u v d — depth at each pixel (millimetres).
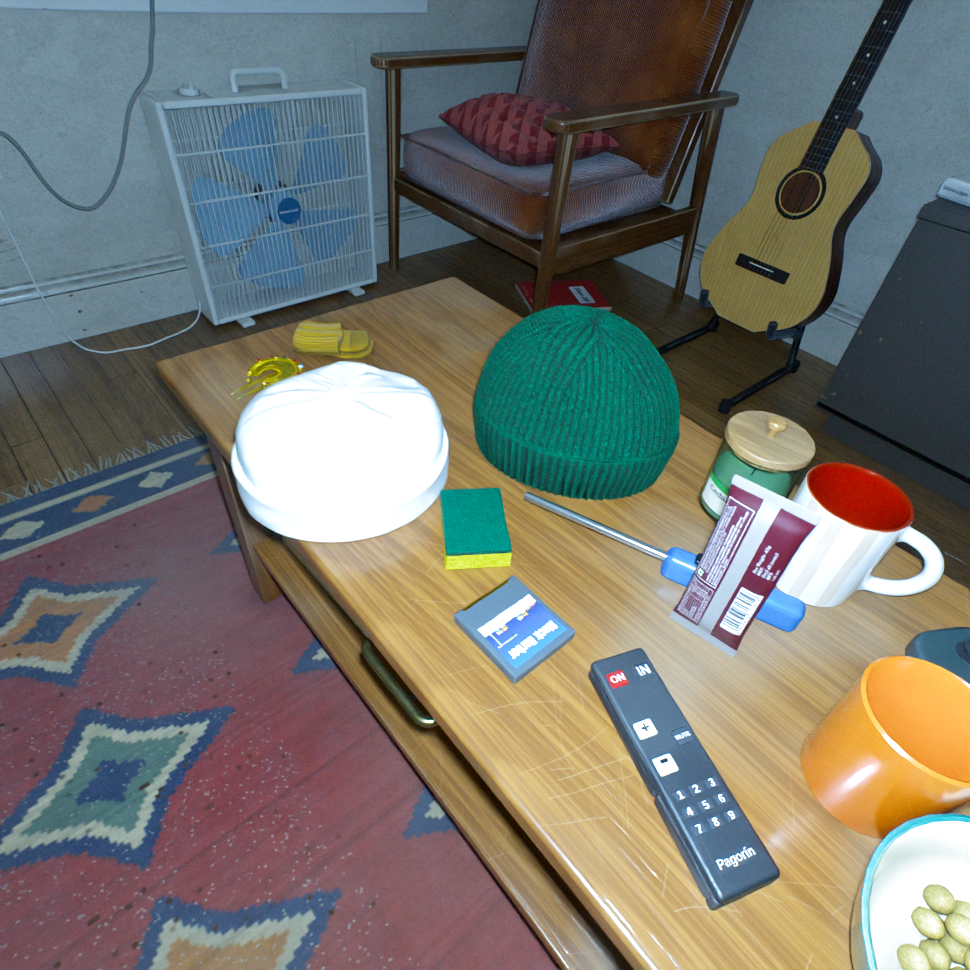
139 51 1317
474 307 899
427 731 723
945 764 402
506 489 622
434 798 805
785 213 1440
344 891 723
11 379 1396
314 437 524
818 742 415
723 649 498
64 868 723
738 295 1560
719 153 1736
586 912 603
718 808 391
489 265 2029
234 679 905
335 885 727
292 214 1567
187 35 1353
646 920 362
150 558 1054
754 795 419
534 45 1730
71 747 820
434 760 699
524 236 1471
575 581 543
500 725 442
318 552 545
